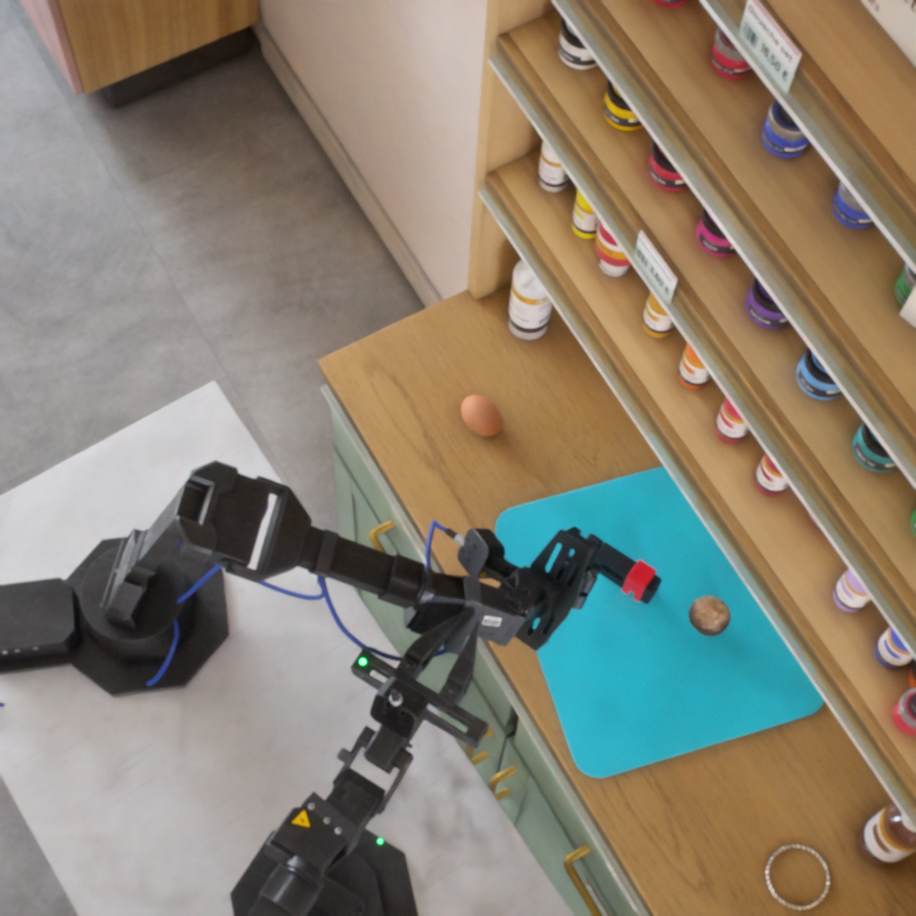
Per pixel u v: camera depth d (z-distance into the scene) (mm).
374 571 1665
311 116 3180
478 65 2273
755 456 1699
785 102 1164
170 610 1908
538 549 1955
